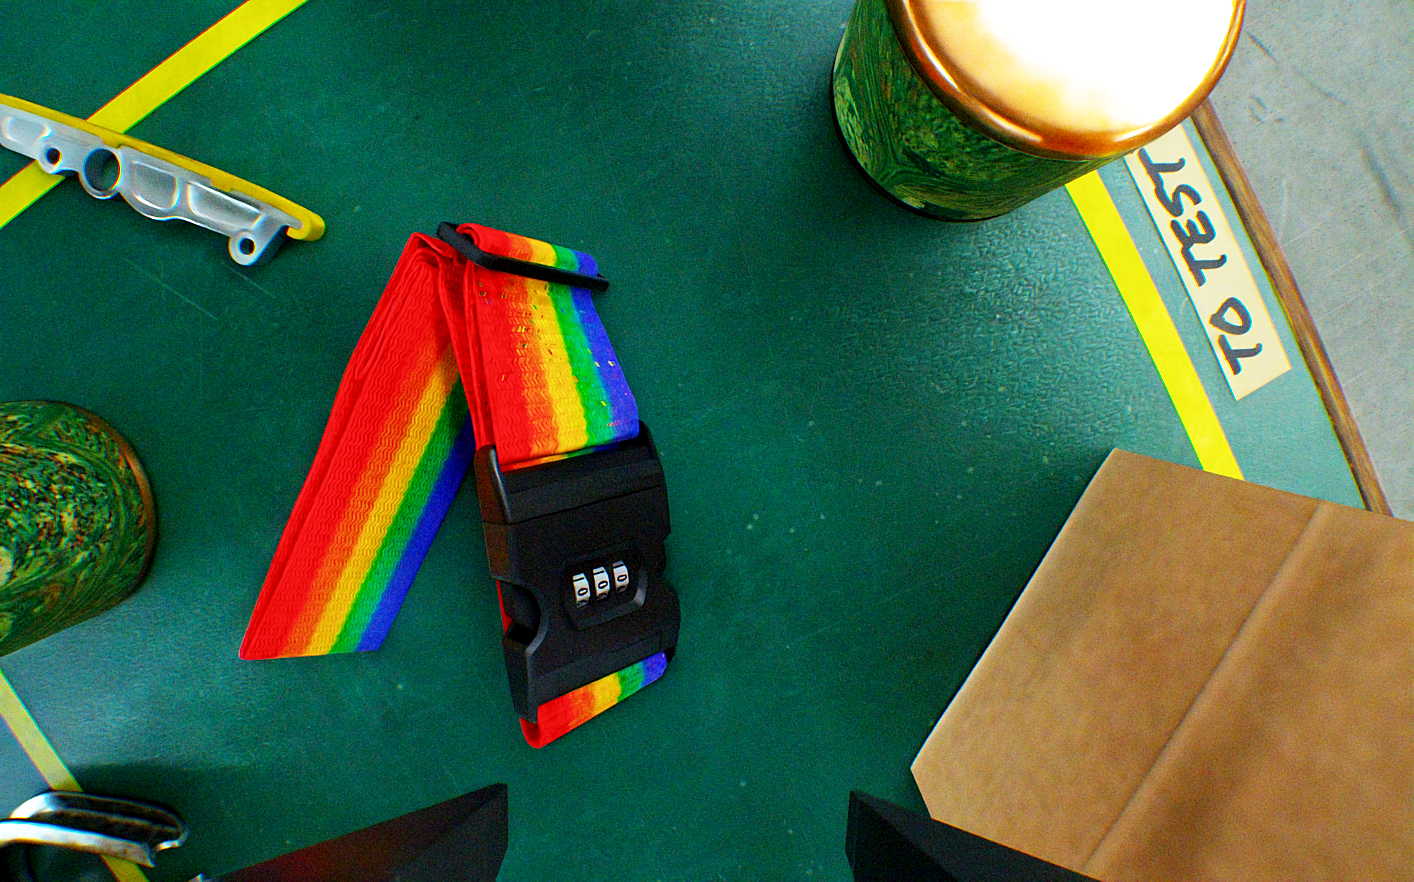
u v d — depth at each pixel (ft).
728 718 0.859
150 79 0.772
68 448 0.726
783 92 0.778
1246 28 3.073
